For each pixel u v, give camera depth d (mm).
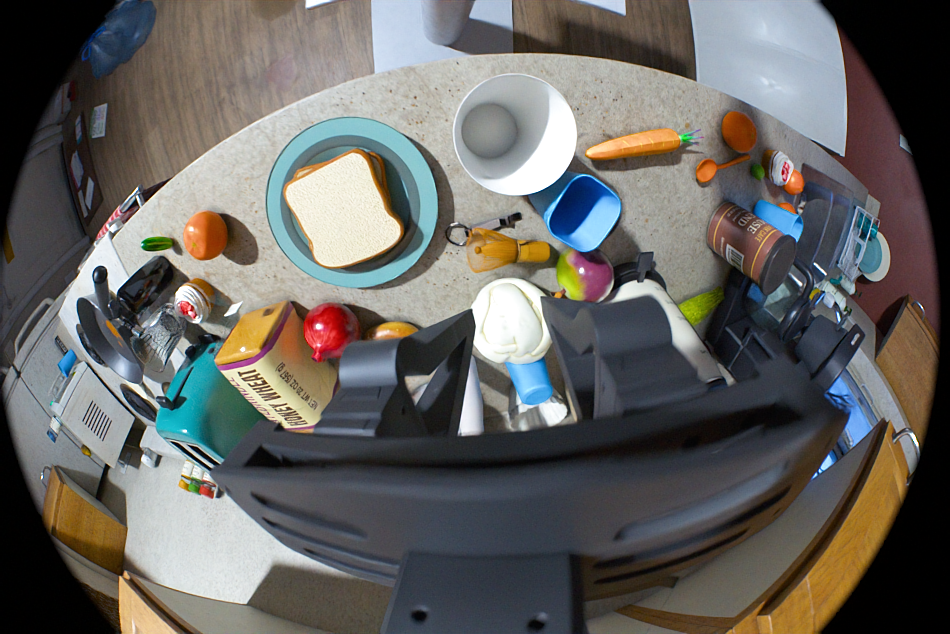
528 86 155
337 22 586
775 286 260
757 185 289
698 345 266
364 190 241
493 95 190
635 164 279
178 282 286
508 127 245
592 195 248
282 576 325
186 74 472
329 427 58
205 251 229
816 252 406
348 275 319
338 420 60
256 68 614
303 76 707
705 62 562
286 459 57
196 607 108
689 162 274
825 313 520
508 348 329
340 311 324
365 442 52
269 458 57
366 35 654
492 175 216
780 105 391
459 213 305
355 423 58
